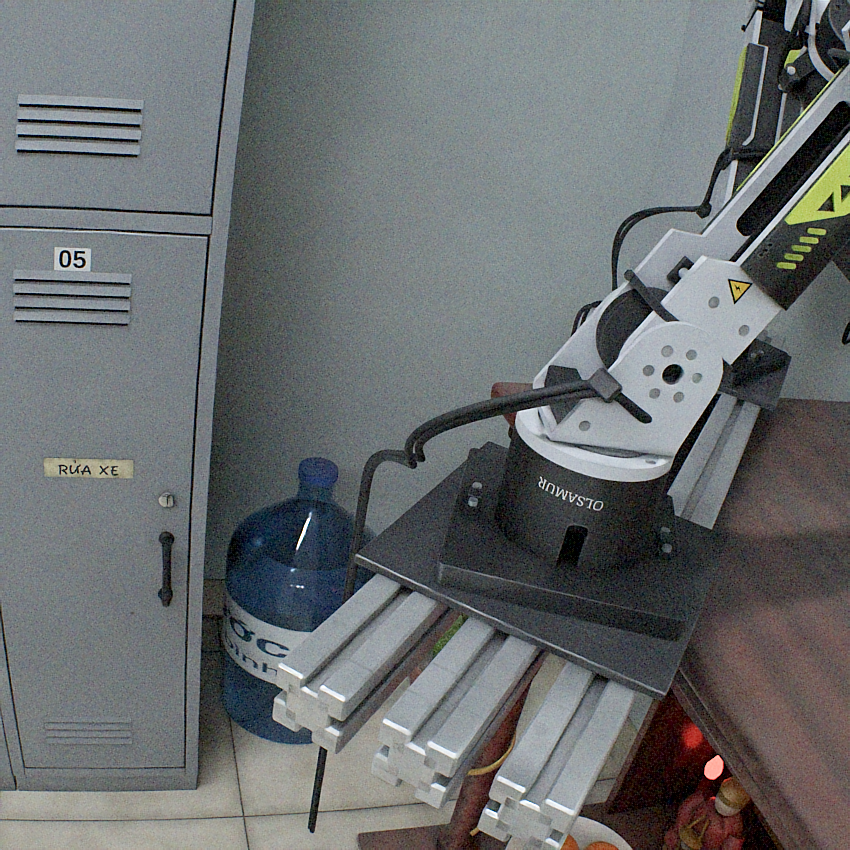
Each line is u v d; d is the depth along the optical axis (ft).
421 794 1.314
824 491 2.546
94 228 2.948
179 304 3.165
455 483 1.920
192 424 3.411
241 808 4.432
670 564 1.677
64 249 2.951
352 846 4.335
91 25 2.611
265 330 4.884
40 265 2.956
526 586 1.548
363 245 4.787
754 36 2.664
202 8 2.681
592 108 4.710
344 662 1.395
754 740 1.553
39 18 2.552
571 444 1.576
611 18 4.474
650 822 3.989
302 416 5.203
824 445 2.865
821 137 1.491
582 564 1.602
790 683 1.711
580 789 1.225
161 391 3.311
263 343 4.918
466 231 4.895
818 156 1.508
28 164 2.776
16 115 2.685
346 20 4.170
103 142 2.812
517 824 1.240
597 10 4.435
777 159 1.494
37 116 2.700
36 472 3.334
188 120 2.854
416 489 5.659
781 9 2.624
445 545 1.615
